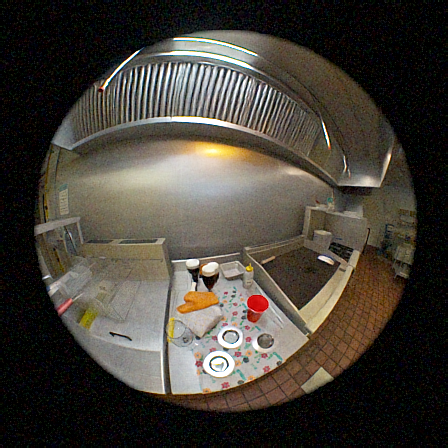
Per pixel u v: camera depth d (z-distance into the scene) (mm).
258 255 852
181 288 548
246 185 911
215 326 322
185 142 668
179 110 446
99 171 435
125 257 477
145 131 476
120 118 300
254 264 698
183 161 701
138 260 488
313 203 1362
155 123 431
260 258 869
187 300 385
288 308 363
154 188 669
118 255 456
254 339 239
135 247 497
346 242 907
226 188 857
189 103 427
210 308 387
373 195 1512
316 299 379
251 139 748
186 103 418
